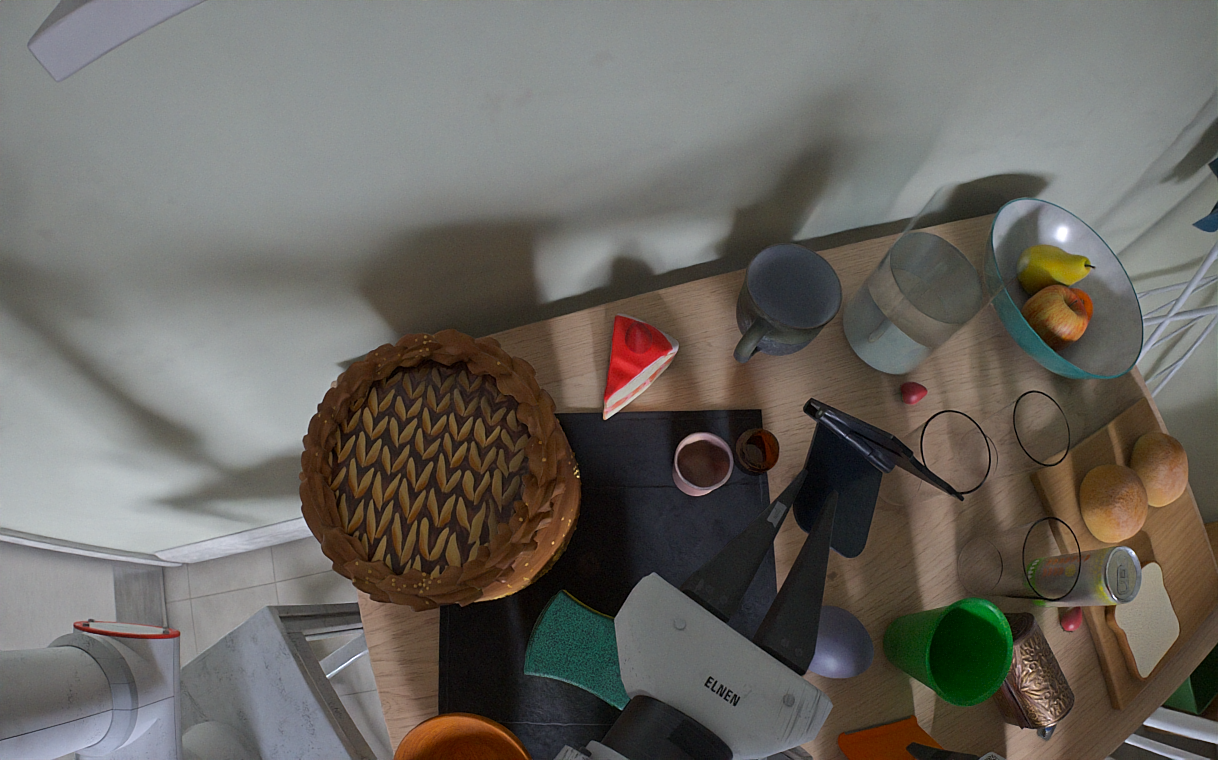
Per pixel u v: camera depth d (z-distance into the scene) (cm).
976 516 44.4
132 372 39.9
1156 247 99.3
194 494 72.7
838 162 46.1
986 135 46.9
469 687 39.1
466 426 34.8
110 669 28.4
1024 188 60.7
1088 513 40.7
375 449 34.1
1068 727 35.0
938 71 36.7
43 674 21.1
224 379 47.2
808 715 20.2
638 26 28.0
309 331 45.6
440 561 31.3
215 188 27.7
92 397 40.3
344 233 36.2
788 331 43.4
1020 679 33.6
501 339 52.1
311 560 111.5
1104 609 38.1
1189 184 78.5
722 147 40.4
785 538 44.3
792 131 40.5
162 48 18.4
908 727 36.6
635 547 44.0
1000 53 35.4
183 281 33.4
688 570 43.1
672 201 45.4
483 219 40.3
